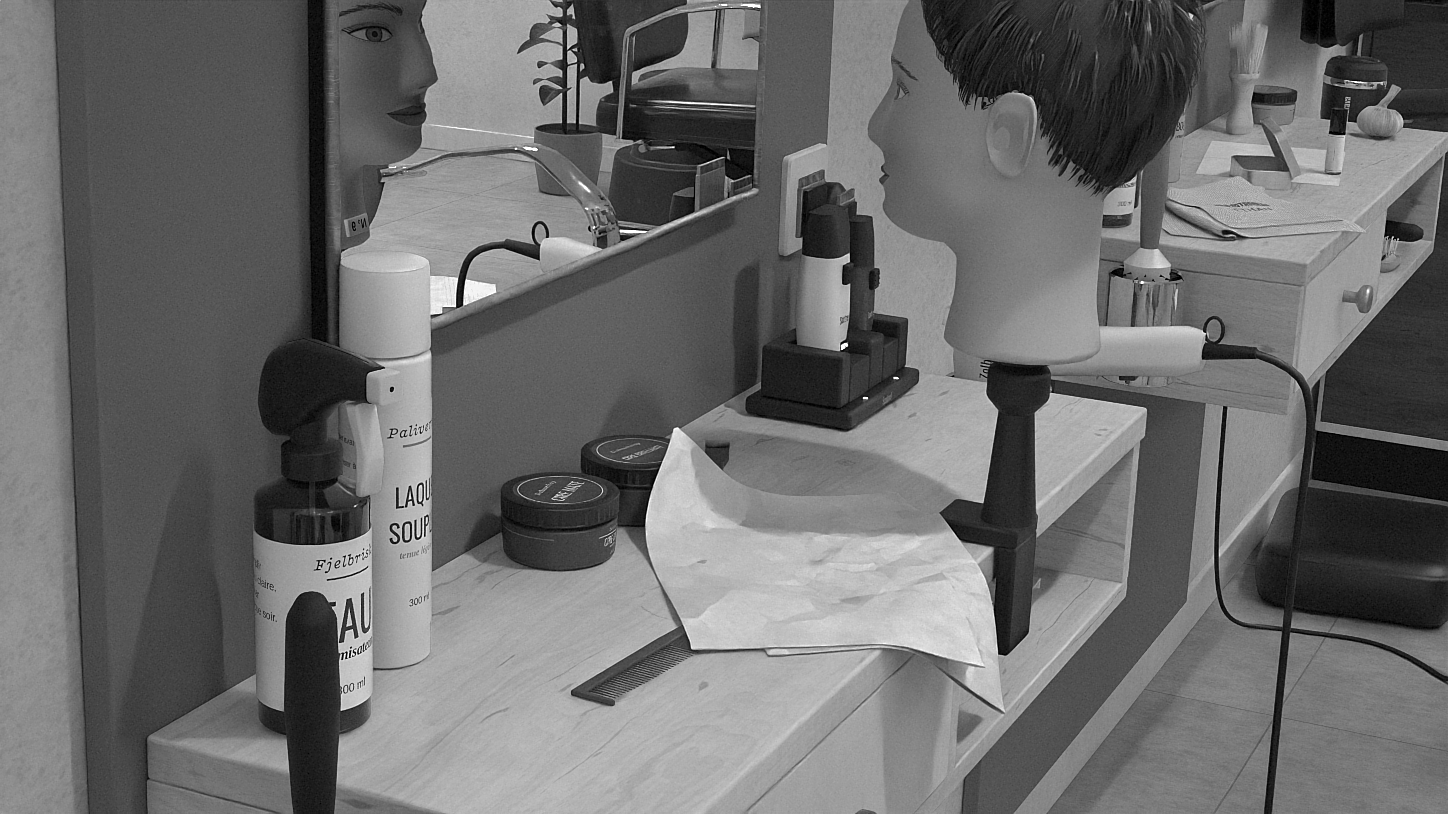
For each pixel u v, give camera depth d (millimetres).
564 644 1446
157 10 1220
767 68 1920
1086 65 1484
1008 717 1750
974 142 1525
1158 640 3536
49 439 1226
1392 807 3164
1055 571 2021
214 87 1273
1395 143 3184
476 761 1288
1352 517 3956
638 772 1282
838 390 1871
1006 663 1827
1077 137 1504
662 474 1634
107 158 1203
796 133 1994
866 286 1944
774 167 1964
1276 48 3704
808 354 1874
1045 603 1949
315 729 1160
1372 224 2833
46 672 1252
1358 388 4376
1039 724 2974
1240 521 4010
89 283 1210
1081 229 1558
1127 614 3303
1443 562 3769
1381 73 3347
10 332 1187
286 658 1156
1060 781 3143
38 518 1228
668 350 1833
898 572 1576
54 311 1215
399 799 1242
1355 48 4143
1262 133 3219
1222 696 3493
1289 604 2027
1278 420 4175
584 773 1279
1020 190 1539
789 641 1457
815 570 1575
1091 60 1484
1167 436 3356
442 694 1370
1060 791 3151
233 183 1301
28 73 1170
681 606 1498
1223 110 3362
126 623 1275
